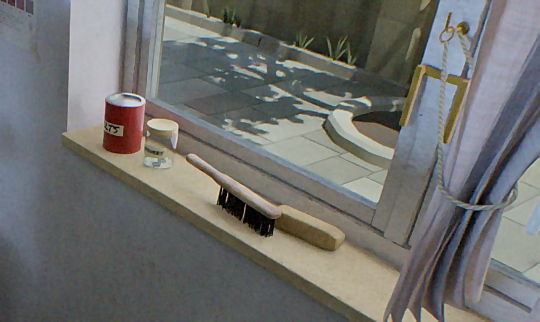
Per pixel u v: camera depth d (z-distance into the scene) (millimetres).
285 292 1371
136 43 1739
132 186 1629
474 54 1100
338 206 1423
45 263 2149
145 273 1737
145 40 1724
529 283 1164
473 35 1081
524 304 1170
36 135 1941
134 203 1678
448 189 925
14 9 1817
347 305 1231
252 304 1459
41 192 2024
